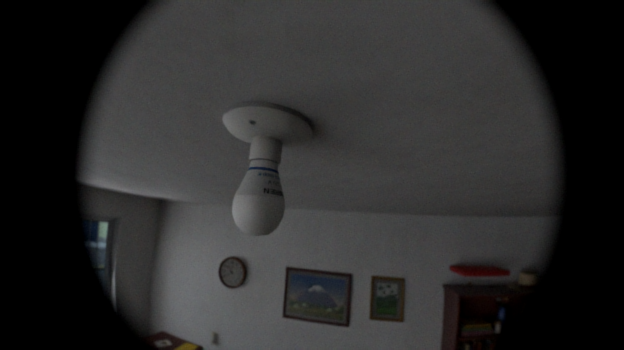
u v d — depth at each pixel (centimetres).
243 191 23.0
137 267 193.6
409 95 19.3
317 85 18.9
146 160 49.7
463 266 149.6
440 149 31.5
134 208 194.3
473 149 30.4
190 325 188.1
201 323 186.7
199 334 184.5
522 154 30.2
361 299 167.1
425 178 49.9
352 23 12.5
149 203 211.8
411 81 17.3
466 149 30.6
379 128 26.3
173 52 15.1
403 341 153.4
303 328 169.9
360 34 13.2
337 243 180.9
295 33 13.5
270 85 19.2
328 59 15.7
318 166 45.5
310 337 167.1
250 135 25.5
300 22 12.6
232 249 197.7
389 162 39.6
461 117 22.1
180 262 205.2
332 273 174.0
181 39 13.9
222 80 18.7
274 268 186.2
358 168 45.1
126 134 32.6
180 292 197.9
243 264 190.0
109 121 27.4
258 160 24.7
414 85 17.8
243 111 22.3
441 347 144.2
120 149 41.4
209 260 199.6
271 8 11.7
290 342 168.9
